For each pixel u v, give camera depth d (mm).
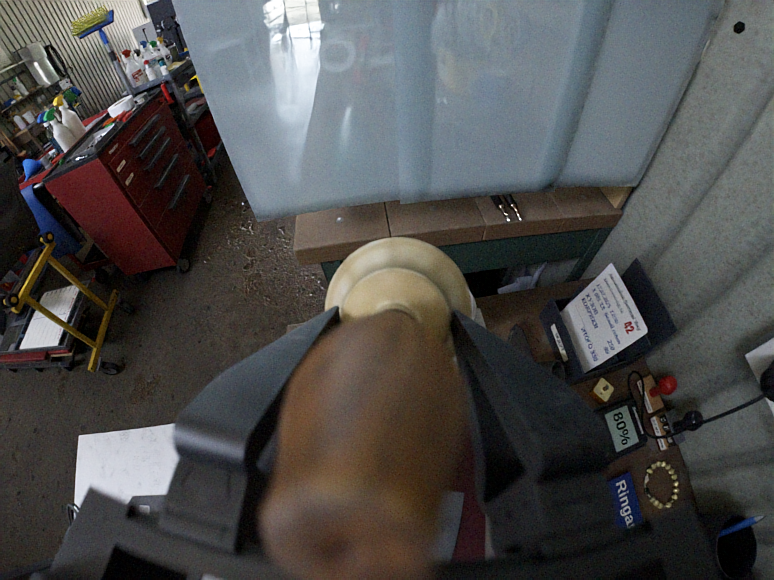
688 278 331
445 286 151
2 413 931
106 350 1235
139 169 1073
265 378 74
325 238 424
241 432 55
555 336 438
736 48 173
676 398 362
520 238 481
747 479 207
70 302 1032
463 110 655
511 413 69
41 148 2250
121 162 946
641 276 384
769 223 197
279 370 78
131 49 4040
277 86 3183
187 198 1515
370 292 119
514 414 67
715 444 268
